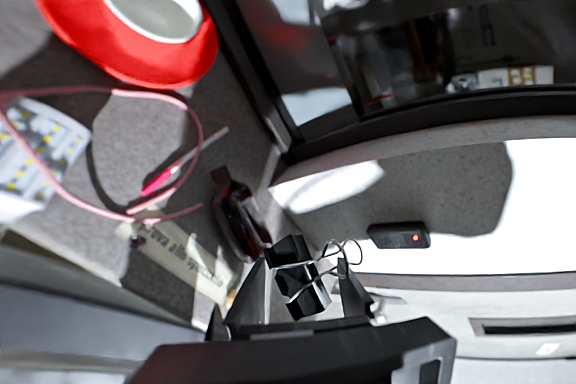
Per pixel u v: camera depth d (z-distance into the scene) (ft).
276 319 0.931
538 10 5.537
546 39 6.361
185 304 0.475
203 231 0.586
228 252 0.705
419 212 0.948
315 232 1.182
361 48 1.654
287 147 0.978
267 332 0.175
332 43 1.265
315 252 1.294
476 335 2.355
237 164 0.741
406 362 0.196
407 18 1.398
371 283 1.551
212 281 0.610
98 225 0.214
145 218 0.348
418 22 5.558
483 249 1.092
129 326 0.807
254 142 0.822
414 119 0.843
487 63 7.422
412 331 0.234
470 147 0.685
